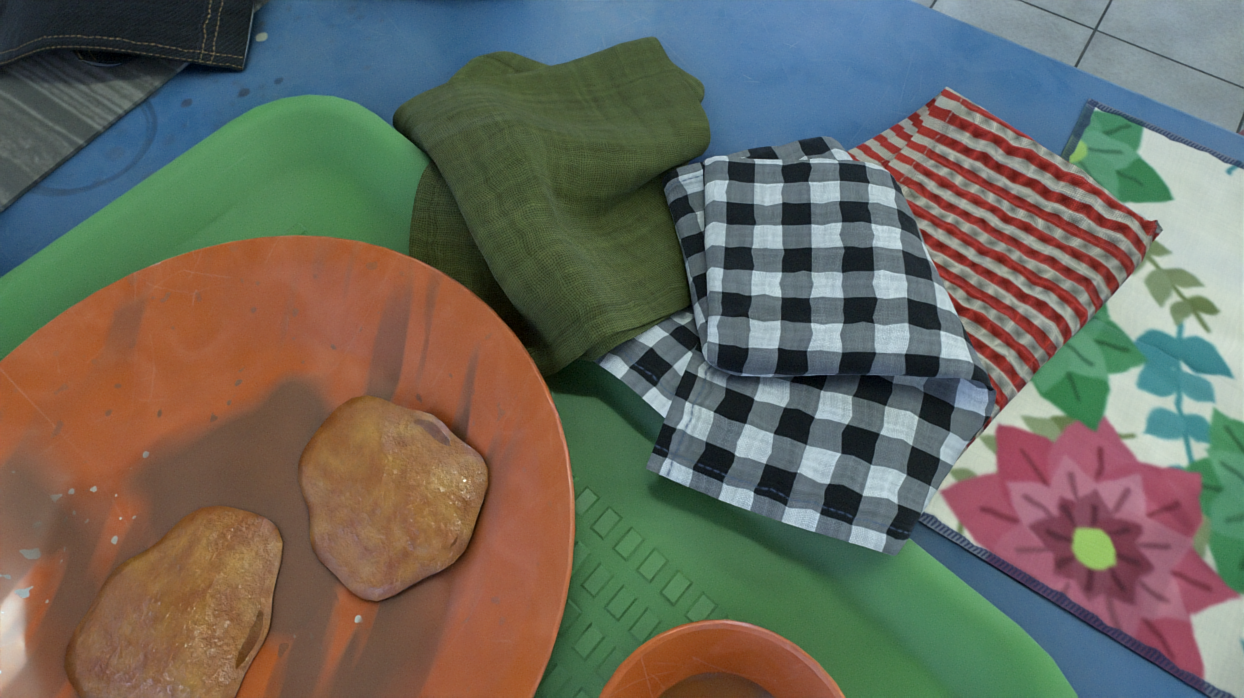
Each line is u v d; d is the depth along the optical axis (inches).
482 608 8.95
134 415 10.41
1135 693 9.15
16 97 13.71
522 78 13.17
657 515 9.97
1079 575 9.75
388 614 9.20
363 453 9.90
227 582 9.26
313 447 10.11
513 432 9.76
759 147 12.08
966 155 11.94
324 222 12.21
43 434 10.00
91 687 8.84
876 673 9.07
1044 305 10.69
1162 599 9.60
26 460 9.85
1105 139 13.09
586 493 10.09
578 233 11.14
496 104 11.76
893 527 8.78
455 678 8.57
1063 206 11.38
